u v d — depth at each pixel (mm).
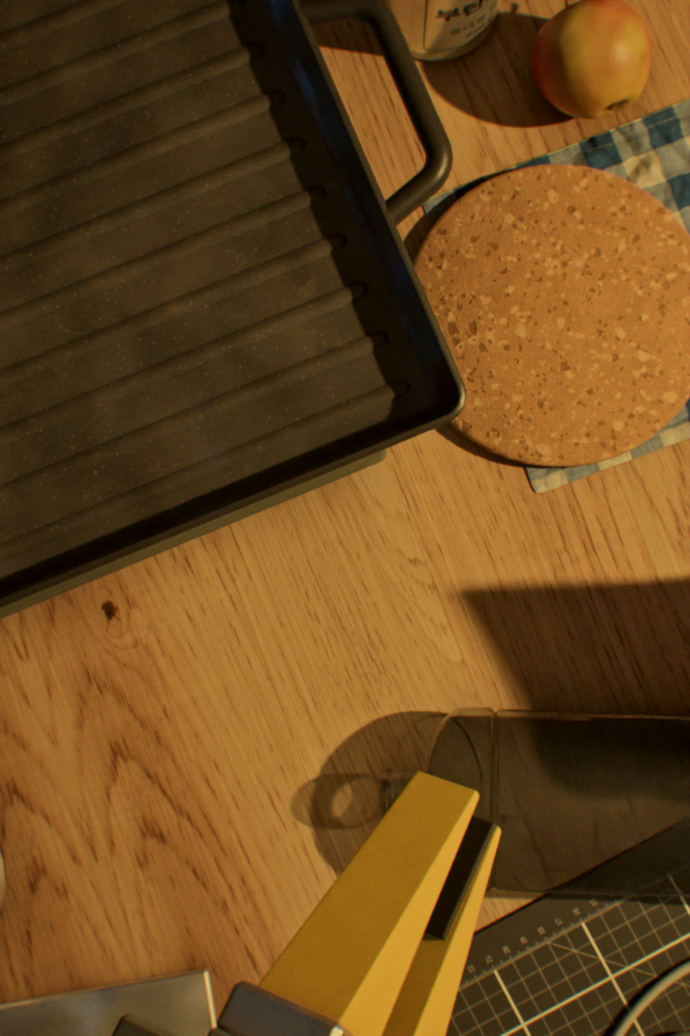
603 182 800
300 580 793
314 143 689
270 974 343
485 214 799
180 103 692
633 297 794
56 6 696
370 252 684
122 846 782
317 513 797
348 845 781
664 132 812
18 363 681
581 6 763
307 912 778
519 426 789
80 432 678
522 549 794
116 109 690
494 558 793
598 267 796
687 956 770
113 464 677
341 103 671
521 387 790
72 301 684
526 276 796
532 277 796
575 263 796
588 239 797
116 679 790
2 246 686
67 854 782
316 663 789
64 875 781
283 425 678
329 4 673
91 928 778
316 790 783
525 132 814
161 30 694
